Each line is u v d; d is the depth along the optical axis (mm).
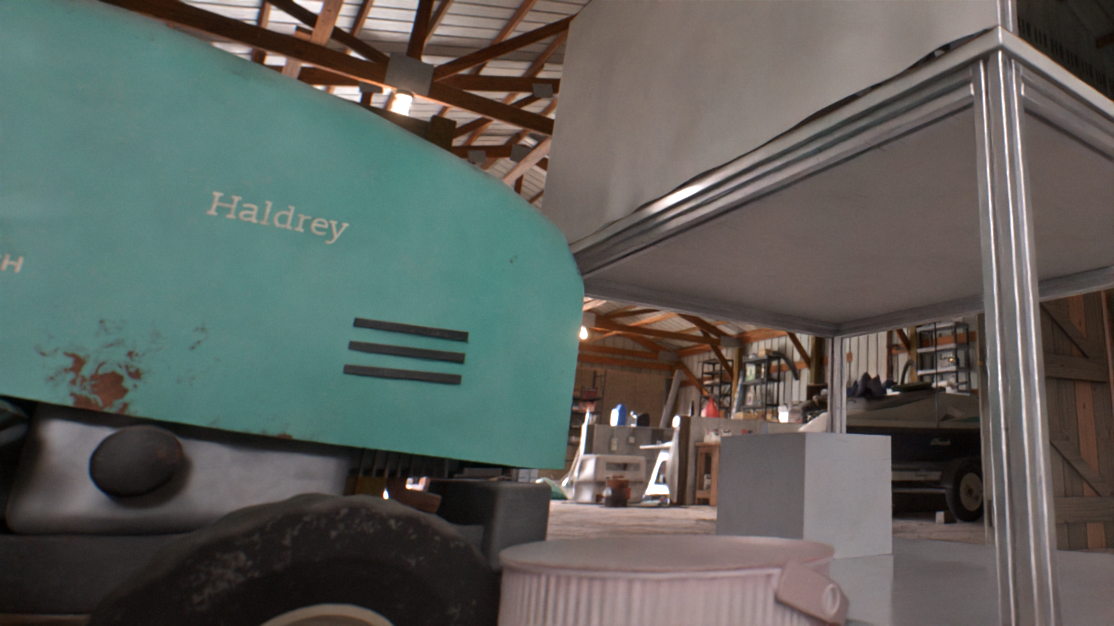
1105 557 1566
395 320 962
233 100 890
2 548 719
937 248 1657
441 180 1046
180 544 665
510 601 602
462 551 754
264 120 908
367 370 923
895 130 994
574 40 2039
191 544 623
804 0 1191
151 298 796
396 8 6238
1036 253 1692
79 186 775
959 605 997
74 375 739
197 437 845
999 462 752
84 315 755
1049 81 954
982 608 974
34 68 771
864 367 12072
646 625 552
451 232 1040
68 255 757
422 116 8691
